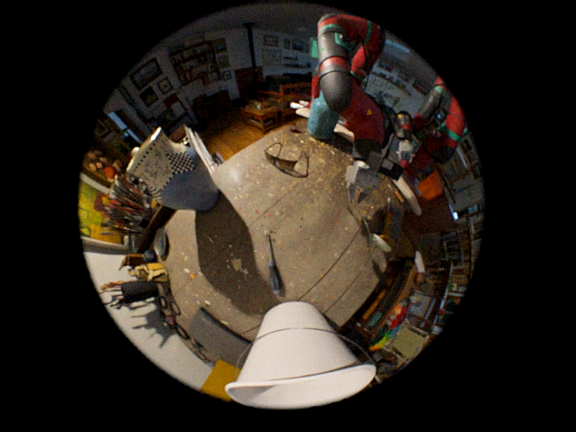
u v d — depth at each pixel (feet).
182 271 0.845
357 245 0.988
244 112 4.596
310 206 1.160
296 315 0.554
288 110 4.791
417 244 2.794
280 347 0.235
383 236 0.811
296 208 1.154
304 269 0.929
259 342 0.306
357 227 1.062
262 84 6.081
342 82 0.280
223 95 5.442
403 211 1.107
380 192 1.231
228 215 1.129
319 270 0.919
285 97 4.316
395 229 1.014
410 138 0.650
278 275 0.911
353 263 0.918
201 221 1.099
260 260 0.966
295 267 0.939
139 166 0.241
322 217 1.115
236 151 4.848
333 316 0.688
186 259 0.914
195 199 0.773
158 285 0.661
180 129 2.048
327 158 1.421
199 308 0.676
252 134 5.360
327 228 1.072
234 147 4.982
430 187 1.500
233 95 6.736
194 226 1.073
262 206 1.165
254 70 4.660
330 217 1.113
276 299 0.813
